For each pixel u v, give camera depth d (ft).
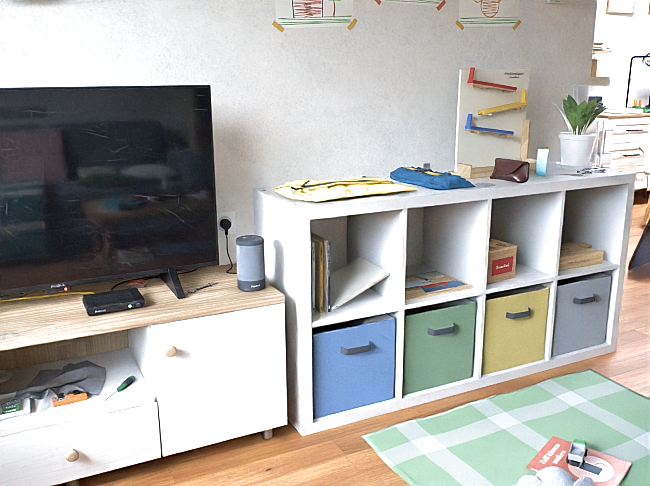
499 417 7.315
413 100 8.152
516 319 8.108
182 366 6.140
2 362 6.625
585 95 9.374
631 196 8.463
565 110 8.644
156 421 6.148
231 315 6.248
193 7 6.709
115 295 6.219
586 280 8.534
